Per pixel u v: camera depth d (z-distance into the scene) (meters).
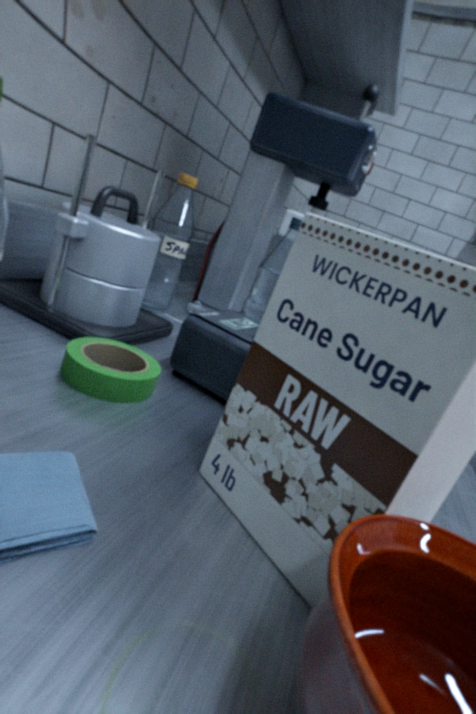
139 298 0.522
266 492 0.269
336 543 0.175
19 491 0.226
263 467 0.272
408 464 0.205
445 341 0.197
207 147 0.882
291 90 1.142
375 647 0.218
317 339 0.248
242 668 0.196
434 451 0.213
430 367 0.201
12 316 0.453
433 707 0.209
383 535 0.205
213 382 0.440
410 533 0.213
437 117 1.731
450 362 0.195
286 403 0.262
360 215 1.883
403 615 0.226
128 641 0.187
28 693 0.163
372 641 0.219
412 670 0.217
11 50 0.467
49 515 0.219
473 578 0.211
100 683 0.171
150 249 0.494
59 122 0.540
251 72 0.912
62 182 0.583
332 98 1.200
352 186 0.672
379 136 1.806
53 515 0.219
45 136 0.531
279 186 0.706
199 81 0.761
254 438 0.279
